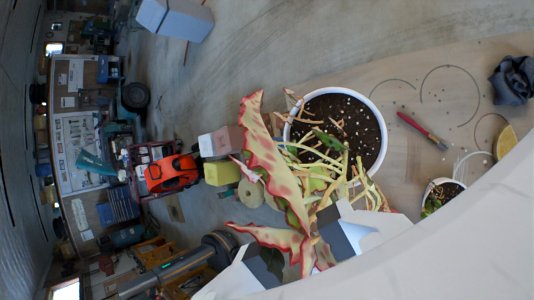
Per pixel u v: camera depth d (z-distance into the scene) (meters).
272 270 0.072
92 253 3.994
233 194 1.841
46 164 3.240
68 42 5.045
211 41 1.964
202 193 2.549
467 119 0.336
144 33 3.447
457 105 0.348
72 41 5.184
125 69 4.775
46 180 3.218
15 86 2.598
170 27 1.633
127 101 2.962
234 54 1.772
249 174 0.137
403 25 0.866
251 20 1.569
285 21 1.364
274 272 0.072
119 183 5.009
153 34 3.080
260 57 1.585
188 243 3.269
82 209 3.993
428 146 0.415
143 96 3.269
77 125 4.013
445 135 0.381
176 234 3.593
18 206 2.475
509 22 0.445
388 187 0.502
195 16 1.659
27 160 3.547
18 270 1.676
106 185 4.672
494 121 0.289
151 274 1.561
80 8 4.937
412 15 0.812
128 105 3.012
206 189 2.462
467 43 0.292
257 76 1.642
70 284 2.647
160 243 4.146
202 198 2.575
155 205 4.172
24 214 2.688
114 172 2.977
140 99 3.256
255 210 1.939
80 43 5.501
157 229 4.537
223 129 1.442
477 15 0.561
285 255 1.790
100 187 4.517
